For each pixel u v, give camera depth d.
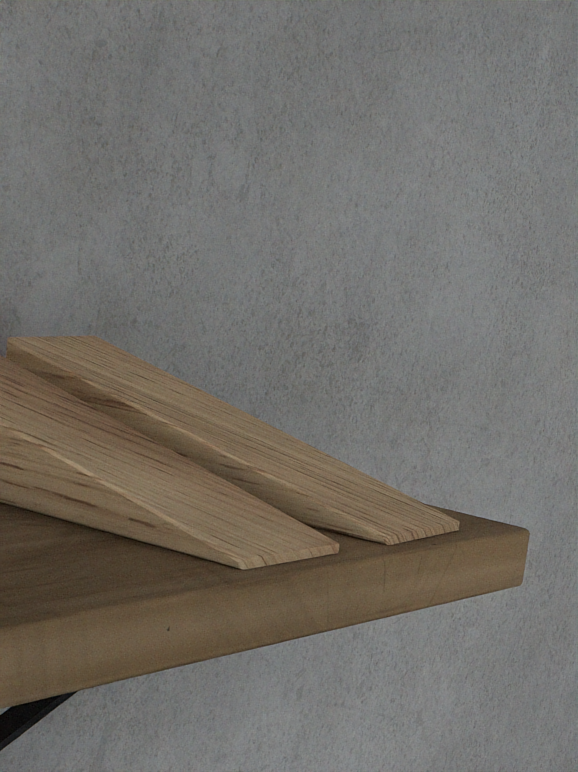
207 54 0.843
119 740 0.904
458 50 1.014
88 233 0.805
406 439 1.062
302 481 0.625
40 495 0.576
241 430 0.655
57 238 0.790
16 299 0.778
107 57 0.790
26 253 0.776
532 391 1.175
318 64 0.913
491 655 1.211
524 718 1.274
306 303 0.950
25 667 0.456
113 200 0.813
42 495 0.575
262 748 1.011
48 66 0.762
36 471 0.575
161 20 0.812
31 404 0.605
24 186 0.766
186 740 0.951
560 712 1.320
